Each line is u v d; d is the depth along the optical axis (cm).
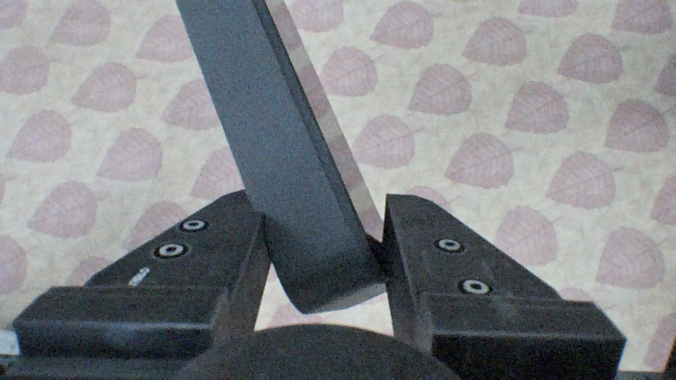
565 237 32.0
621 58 35.1
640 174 32.9
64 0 37.4
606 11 36.1
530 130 33.9
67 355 8.6
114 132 34.7
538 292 11.1
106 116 35.0
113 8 37.2
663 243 31.8
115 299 9.1
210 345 8.5
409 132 34.1
